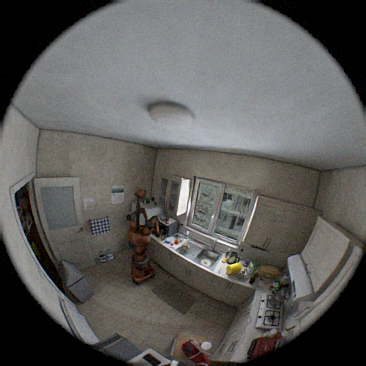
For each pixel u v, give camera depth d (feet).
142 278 4.968
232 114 1.838
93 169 5.341
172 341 1.462
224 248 6.094
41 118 1.261
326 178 2.436
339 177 1.520
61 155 3.497
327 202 2.138
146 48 0.561
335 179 1.771
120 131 4.244
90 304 2.042
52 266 2.462
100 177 5.819
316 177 3.171
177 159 8.039
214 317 3.076
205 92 1.343
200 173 7.040
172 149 8.295
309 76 0.311
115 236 7.161
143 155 8.292
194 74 0.983
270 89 0.837
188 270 5.372
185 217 7.735
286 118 1.248
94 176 5.467
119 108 2.016
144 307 3.374
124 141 6.707
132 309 2.993
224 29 0.295
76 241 4.110
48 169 2.933
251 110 1.488
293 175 4.004
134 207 7.760
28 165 1.470
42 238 2.173
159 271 6.599
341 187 1.366
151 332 1.833
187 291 5.129
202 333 2.022
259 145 3.261
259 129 2.104
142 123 3.141
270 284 3.021
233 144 4.076
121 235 7.635
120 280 4.773
